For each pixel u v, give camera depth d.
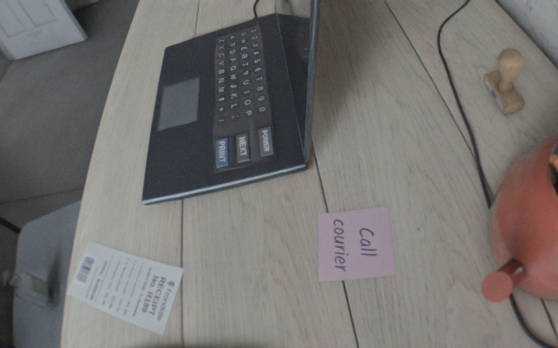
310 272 0.335
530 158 0.271
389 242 0.339
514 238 0.252
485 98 0.433
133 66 0.665
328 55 0.559
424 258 0.318
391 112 0.456
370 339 0.274
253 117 0.483
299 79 0.388
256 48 0.586
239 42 0.608
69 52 2.333
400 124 0.440
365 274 0.321
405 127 0.435
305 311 0.307
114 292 0.350
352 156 0.424
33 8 2.176
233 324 0.309
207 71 0.575
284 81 0.519
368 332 0.280
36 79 2.203
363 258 0.333
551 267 0.221
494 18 0.532
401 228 0.347
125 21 2.415
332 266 0.335
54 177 1.500
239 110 0.498
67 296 0.351
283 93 0.503
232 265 0.357
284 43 0.519
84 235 0.415
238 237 0.380
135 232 0.407
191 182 0.429
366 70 0.518
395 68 0.508
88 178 0.487
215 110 0.508
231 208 0.409
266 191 0.416
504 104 0.400
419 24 0.562
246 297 0.328
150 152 0.479
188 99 0.538
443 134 0.414
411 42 0.538
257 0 0.714
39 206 1.386
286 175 0.426
